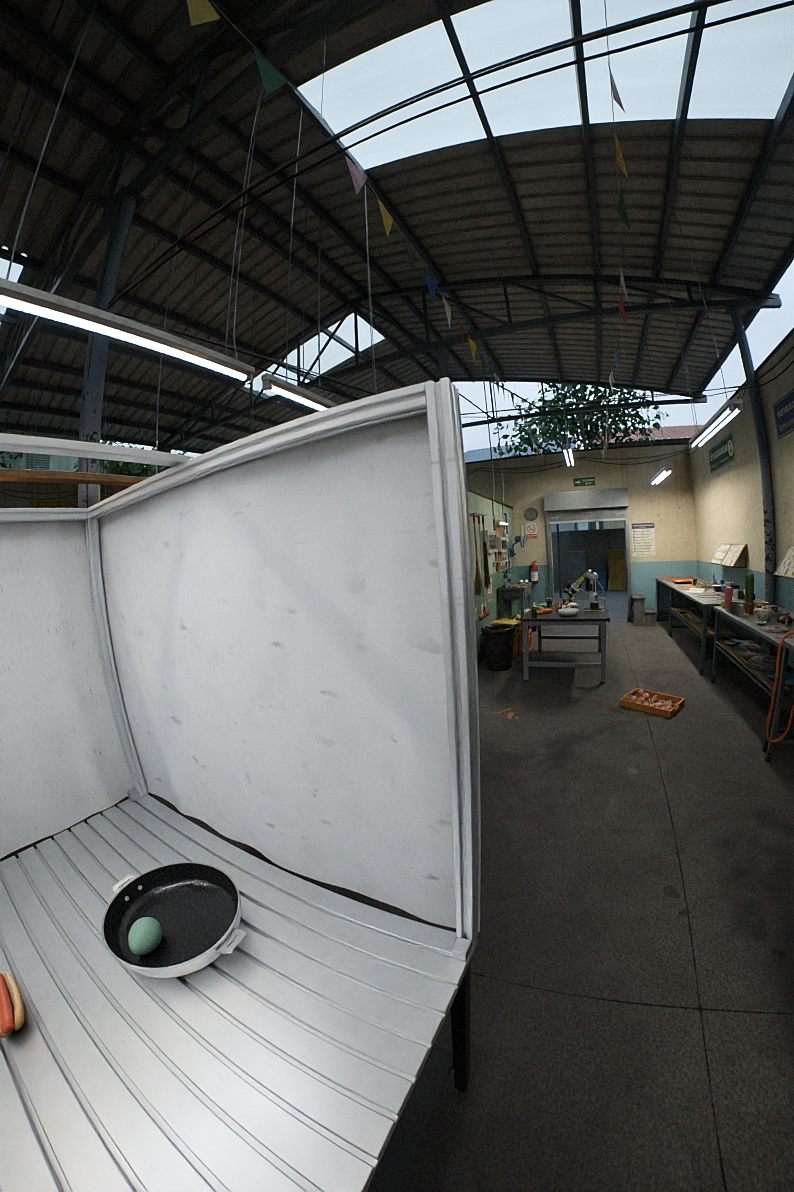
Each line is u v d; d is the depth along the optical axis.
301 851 0.680
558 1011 0.791
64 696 0.789
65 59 0.852
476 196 2.519
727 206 1.812
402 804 0.556
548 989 0.882
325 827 0.646
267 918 0.565
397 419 0.475
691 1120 0.387
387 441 0.493
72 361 3.701
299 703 0.622
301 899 0.628
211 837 0.794
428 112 0.674
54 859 0.599
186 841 0.766
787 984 0.615
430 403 0.425
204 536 0.673
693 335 3.834
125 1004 0.328
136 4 0.729
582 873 1.412
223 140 1.795
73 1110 0.174
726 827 1.439
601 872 1.393
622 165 0.853
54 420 4.590
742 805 1.552
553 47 0.494
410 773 0.539
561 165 1.968
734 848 1.287
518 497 7.171
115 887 0.530
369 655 0.549
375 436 0.500
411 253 1.498
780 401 2.442
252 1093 0.246
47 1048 0.228
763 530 3.213
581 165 1.918
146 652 0.826
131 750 0.931
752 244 2.090
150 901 0.552
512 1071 0.620
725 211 1.884
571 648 5.213
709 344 4.029
